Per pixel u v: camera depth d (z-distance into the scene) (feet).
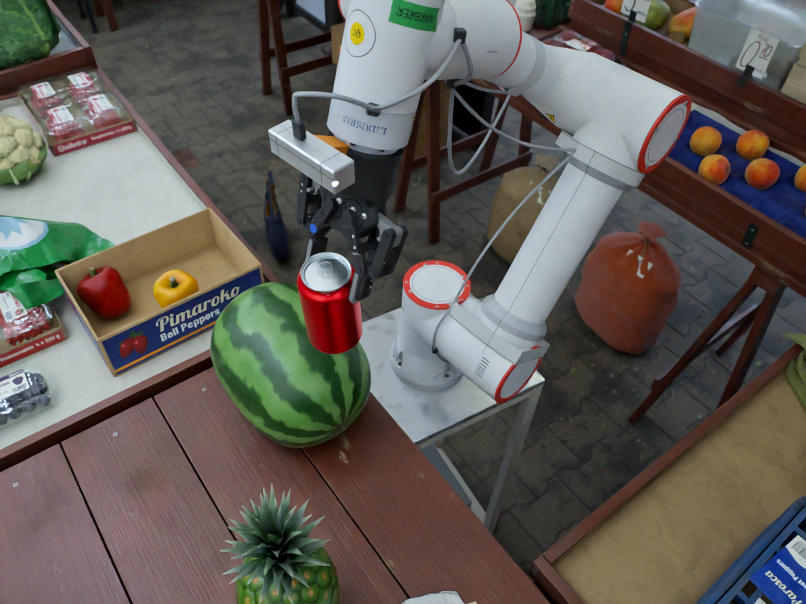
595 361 7.528
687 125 5.524
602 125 2.945
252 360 2.949
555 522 6.167
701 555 3.046
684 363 5.972
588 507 6.292
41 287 3.754
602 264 7.182
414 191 9.582
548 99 3.120
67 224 4.291
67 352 3.713
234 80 11.599
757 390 3.632
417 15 1.729
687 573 2.985
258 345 2.959
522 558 5.921
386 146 1.937
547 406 7.074
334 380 2.938
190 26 13.011
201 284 4.098
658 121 2.799
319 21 12.741
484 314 3.405
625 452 6.717
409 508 3.085
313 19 12.851
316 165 1.829
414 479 3.189
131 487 3.099
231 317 3.084
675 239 9.079
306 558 2.143
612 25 6.091
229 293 3.781
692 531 3.126
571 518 6.201
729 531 3.132
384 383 4.027
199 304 3.679
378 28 1.741
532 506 6.270
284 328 2.984
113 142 5.154
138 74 11.621
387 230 2.040
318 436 3.017
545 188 7.621
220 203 9.222
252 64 12.030
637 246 6.937
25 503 3.020
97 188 4.747
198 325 3.776
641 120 2.836
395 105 1.866
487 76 2.168
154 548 2.904
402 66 1.801
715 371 7.495
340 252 8.620
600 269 7.237
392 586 2.834
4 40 5.255
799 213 4.725
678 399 7.206
